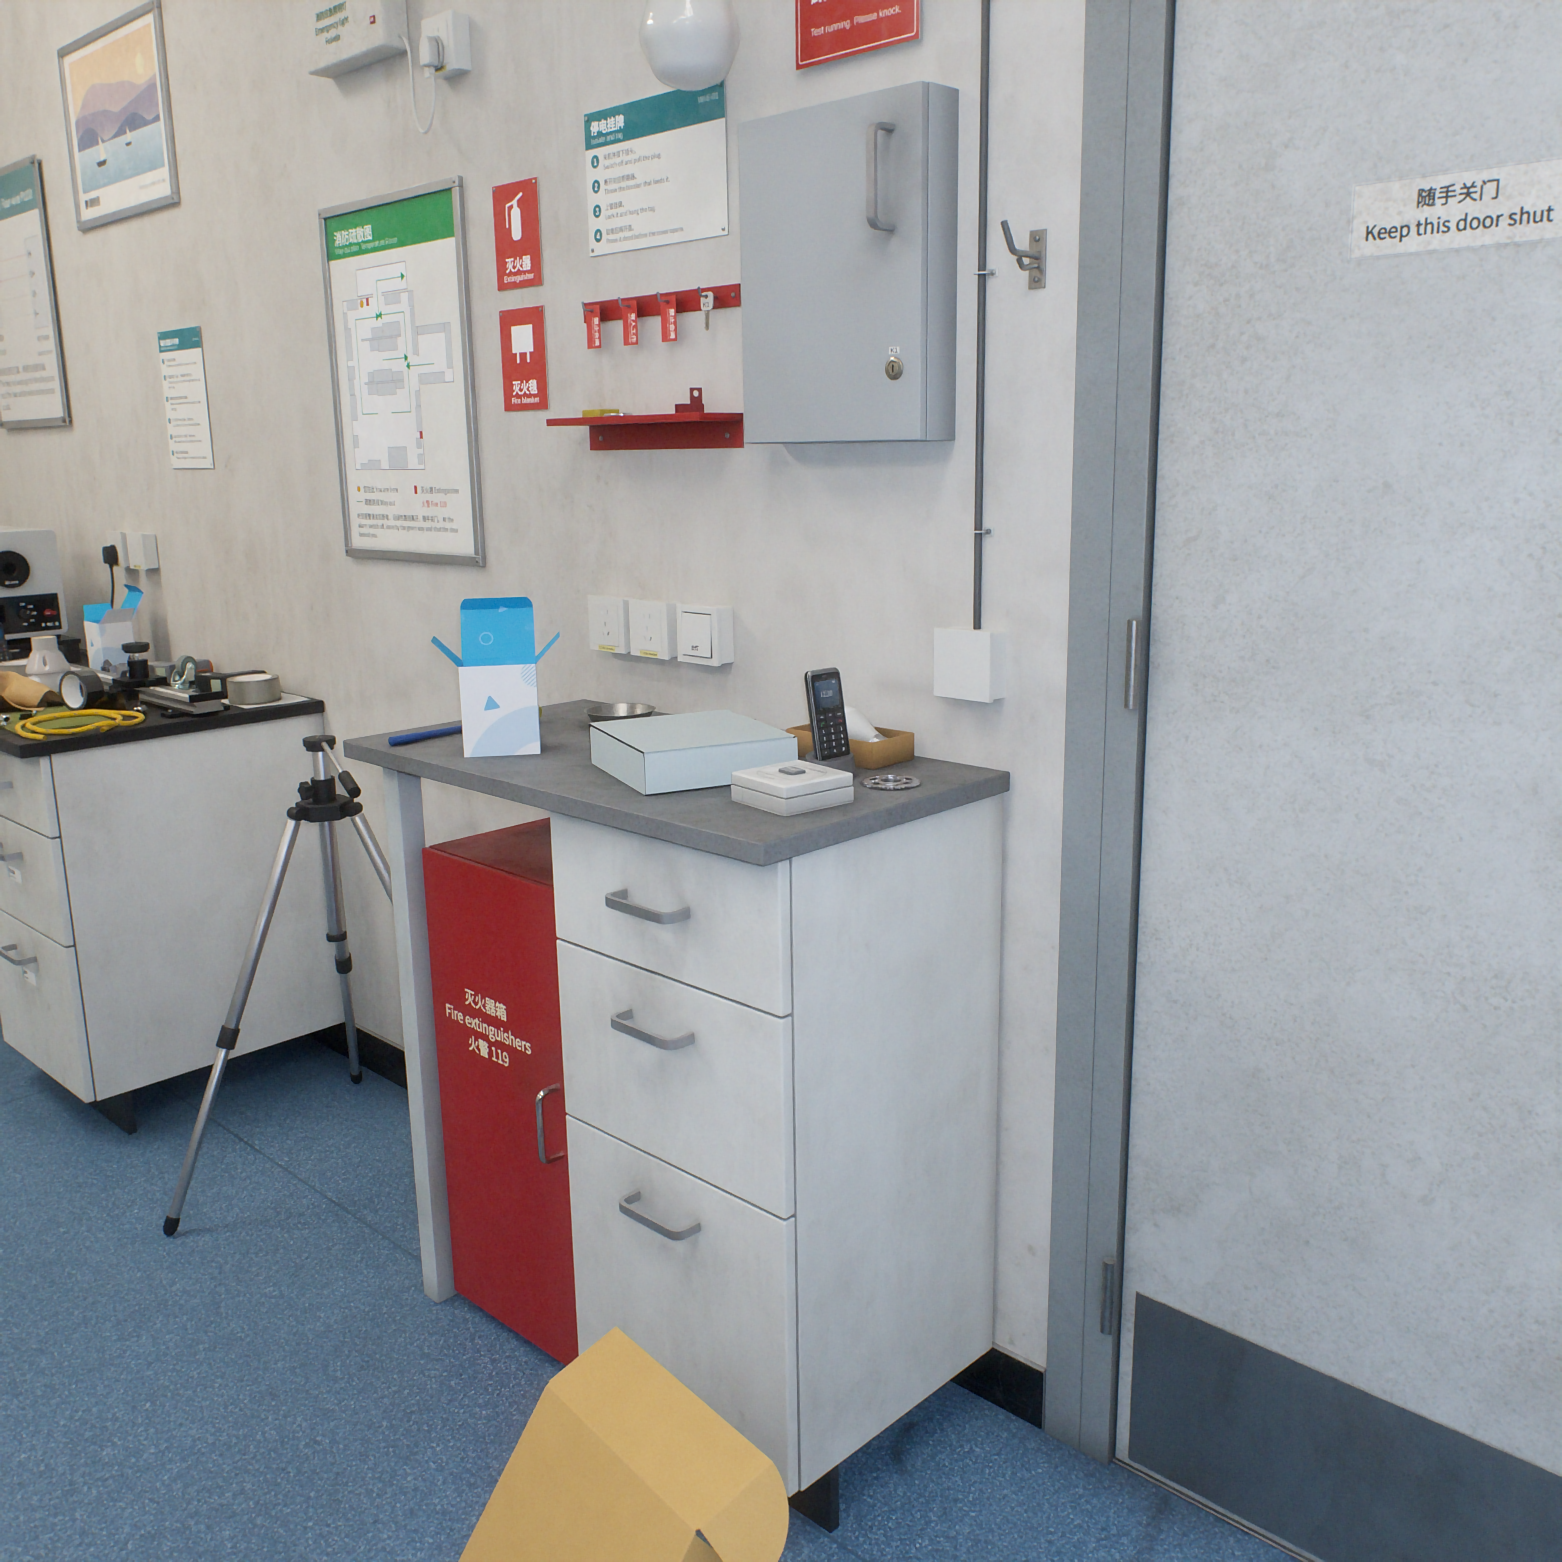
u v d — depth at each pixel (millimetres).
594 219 2155
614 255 2142
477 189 2342
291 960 3030
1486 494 1360
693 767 1705
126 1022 2794
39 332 3658
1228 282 1498
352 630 2860
